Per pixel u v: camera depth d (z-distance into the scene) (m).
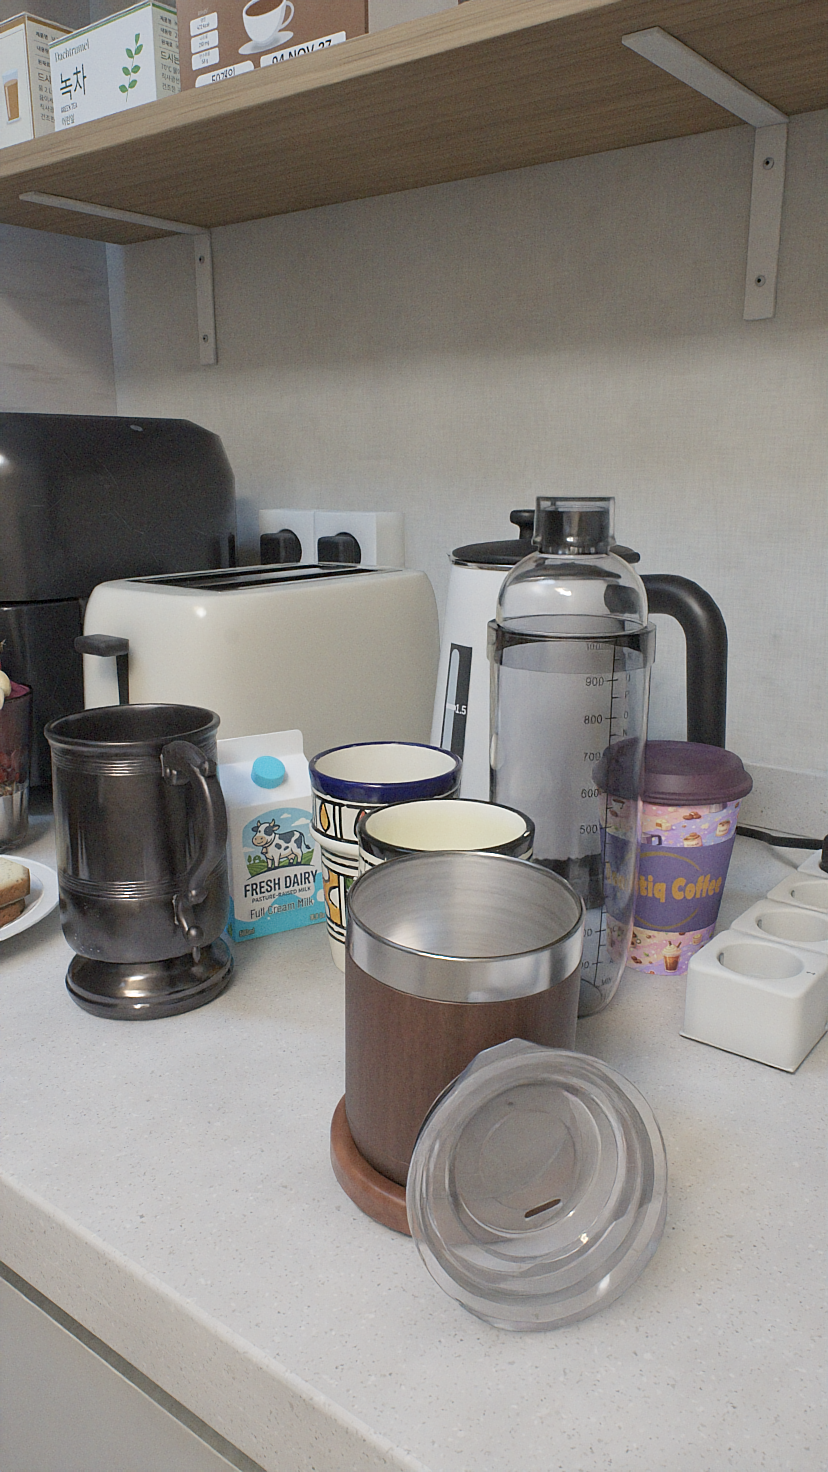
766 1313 0.355
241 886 0.621
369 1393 0.325
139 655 0.703
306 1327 0.349
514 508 0.918
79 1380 0.460
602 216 0.820
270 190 0.920
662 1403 0.321
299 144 0.787
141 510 0.883
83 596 0.854
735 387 0.783
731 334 0.778
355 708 0.771
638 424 0.835
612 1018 0.543
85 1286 0.398
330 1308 0.357
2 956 0.612
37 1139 0.447
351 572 0.849
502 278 0.883
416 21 0.616
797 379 0.756
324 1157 0.435
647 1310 0.356
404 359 0.959
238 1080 0.489
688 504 0.823
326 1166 0.429
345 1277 0.371
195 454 0.929
